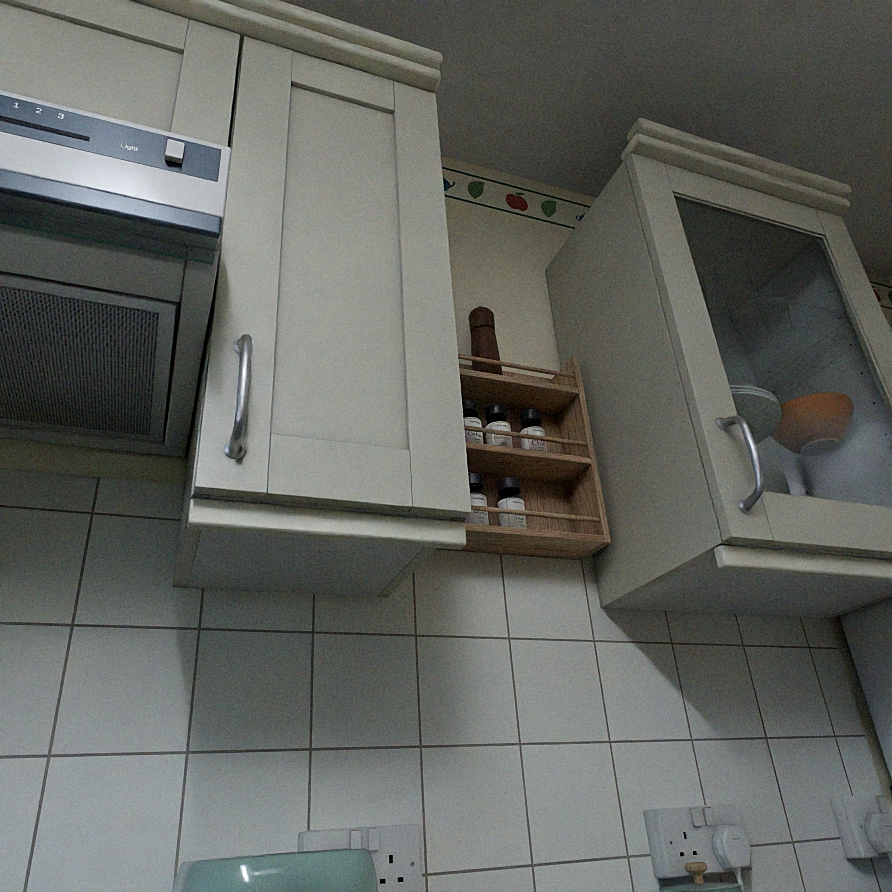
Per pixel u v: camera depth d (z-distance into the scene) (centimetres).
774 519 99.6
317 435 80.9
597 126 158.1
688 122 158.7
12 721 84.7
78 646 90.8
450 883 93.5
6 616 89.5
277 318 86.3
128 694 90.3
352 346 88.4
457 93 148.9
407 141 108.7
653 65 146.3
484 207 159.1
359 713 99.3
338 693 99.5
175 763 88.7
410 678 104.0
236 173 93.5
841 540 102.5
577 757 107.6
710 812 106.8
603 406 127.5
